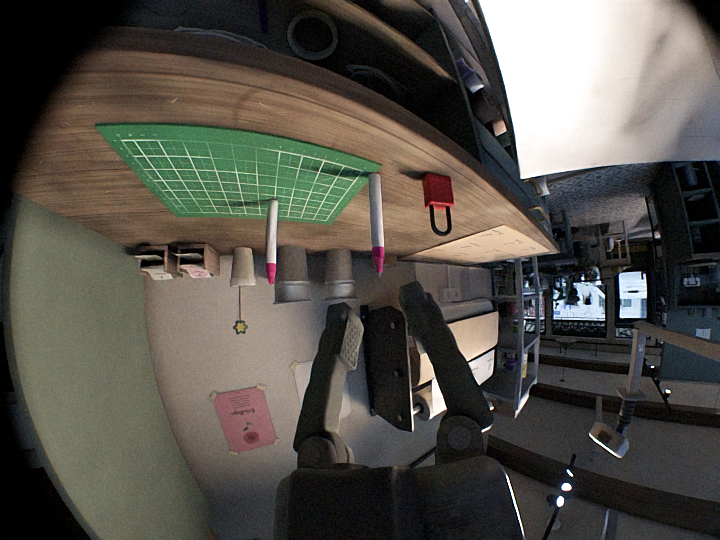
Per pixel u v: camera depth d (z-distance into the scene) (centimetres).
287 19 11.9
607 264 231.6
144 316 29.3
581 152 16.9
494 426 224.7
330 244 52.8
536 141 17.1
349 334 12.1
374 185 21.7
